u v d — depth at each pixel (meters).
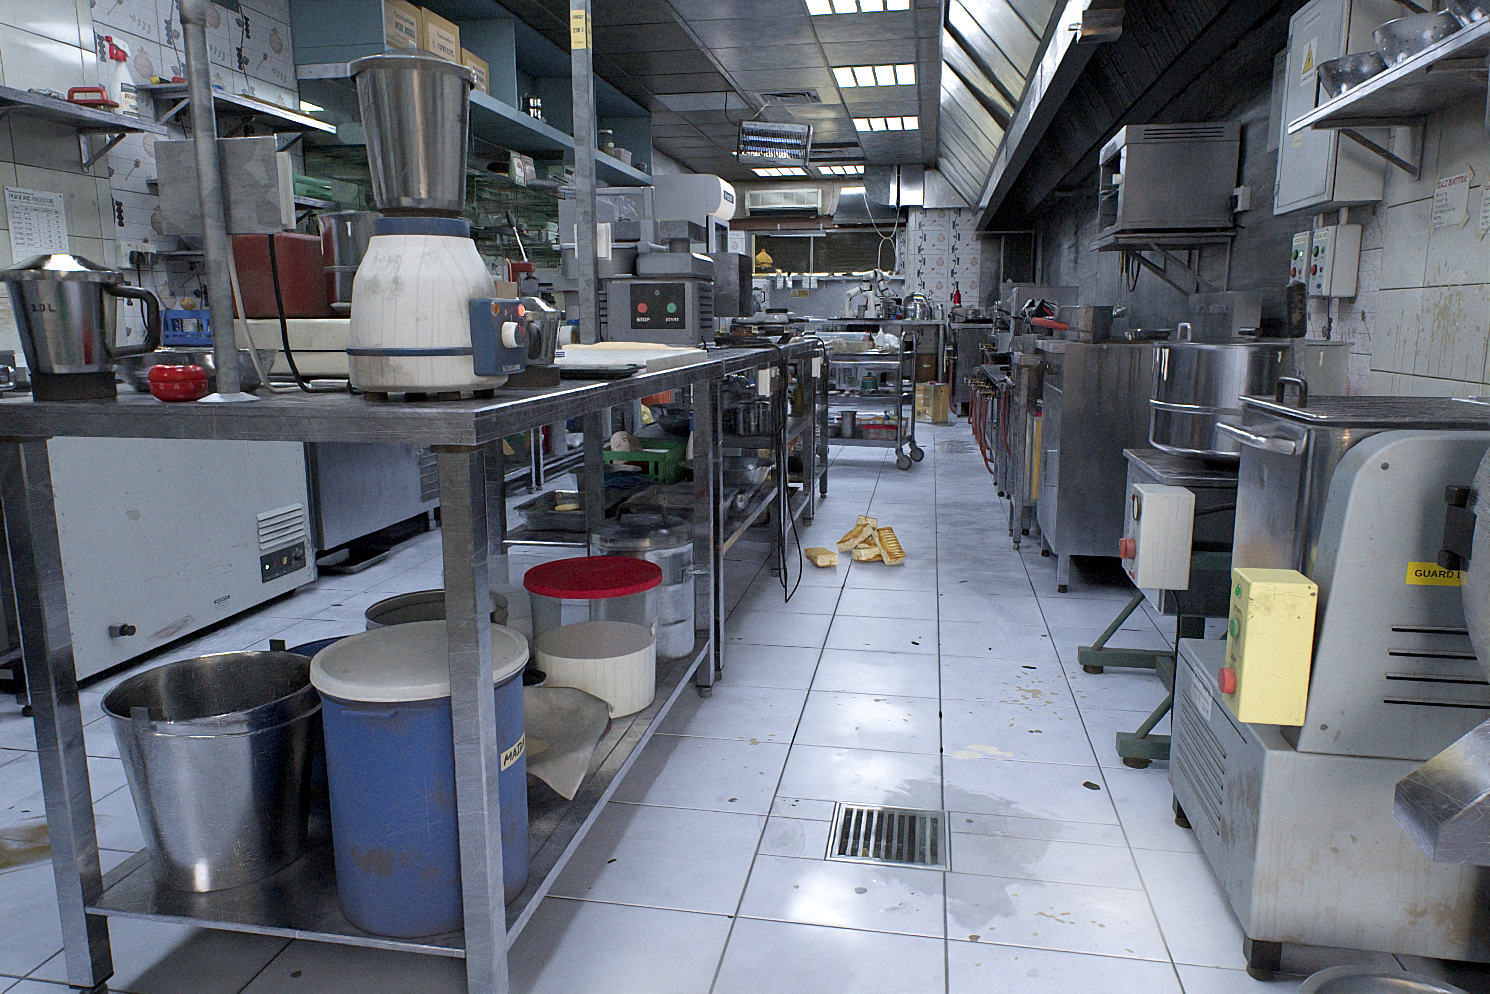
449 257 1.213
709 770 2.116
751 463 3.556
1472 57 1.787
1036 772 2.103
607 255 2.475
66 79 3.216
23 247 3.077
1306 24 2.728
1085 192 7.497
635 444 3.539
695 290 2.632
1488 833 1.020
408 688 1.217
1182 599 2.133
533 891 1.390
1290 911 1.402
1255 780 1.408
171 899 1.373
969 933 1.555
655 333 2.663
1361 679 1.331
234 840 1.384
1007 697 2.516
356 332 1.215
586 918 1.596
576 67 2.359
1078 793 2.010
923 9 5.483
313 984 1.440
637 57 6.482
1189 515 1.995
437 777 1.256
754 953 1.507
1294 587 1.321
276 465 3.286
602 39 6.061
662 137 9.392
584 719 1.778
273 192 1.167
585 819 1.592
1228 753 1.535
